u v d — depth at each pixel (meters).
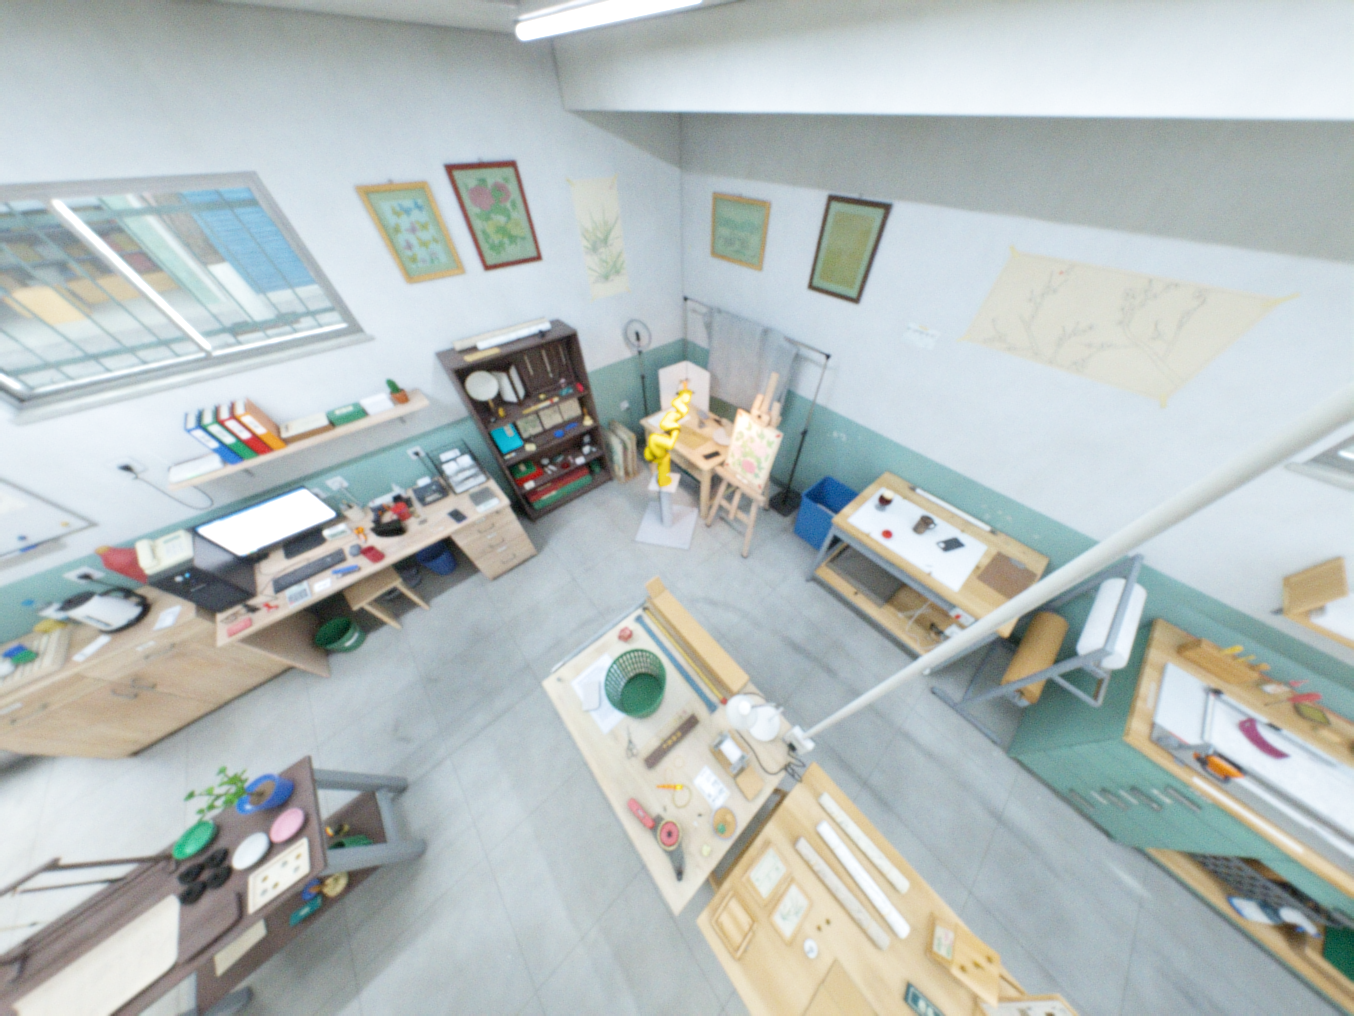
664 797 1.432
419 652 2.589
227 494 2.071
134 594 1.884
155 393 1.702
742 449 2.650
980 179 1.608
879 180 1.873
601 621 2.757
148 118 1.336
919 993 1.132
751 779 1.454
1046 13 0.813
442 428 2.640
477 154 1.956
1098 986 1.620
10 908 1.751
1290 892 1.734
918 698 2.412
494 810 2.010
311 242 1.752
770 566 3.103
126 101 1.294
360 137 1.672
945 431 2.260
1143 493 1.733
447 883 1.819
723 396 3.385
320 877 1.680
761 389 2.896
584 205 2.428
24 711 1.712
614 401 3.563
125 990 1.142
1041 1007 0.989
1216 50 0.700
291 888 1.294
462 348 2.343
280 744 2.209
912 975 1.168
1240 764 1.342
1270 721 1.599
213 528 1.980
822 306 2.439
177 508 1.969
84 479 1.708
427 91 1.724
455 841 1.923
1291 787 1.428
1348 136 1.035
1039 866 1.877
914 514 2.408
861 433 2.712
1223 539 1.615
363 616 2.768
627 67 1.652
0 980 1.153
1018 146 1.483
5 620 1.793
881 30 1.012
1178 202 1.282
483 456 2.978
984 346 1.898
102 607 1.805
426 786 2.078
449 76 1.742
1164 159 1.261
